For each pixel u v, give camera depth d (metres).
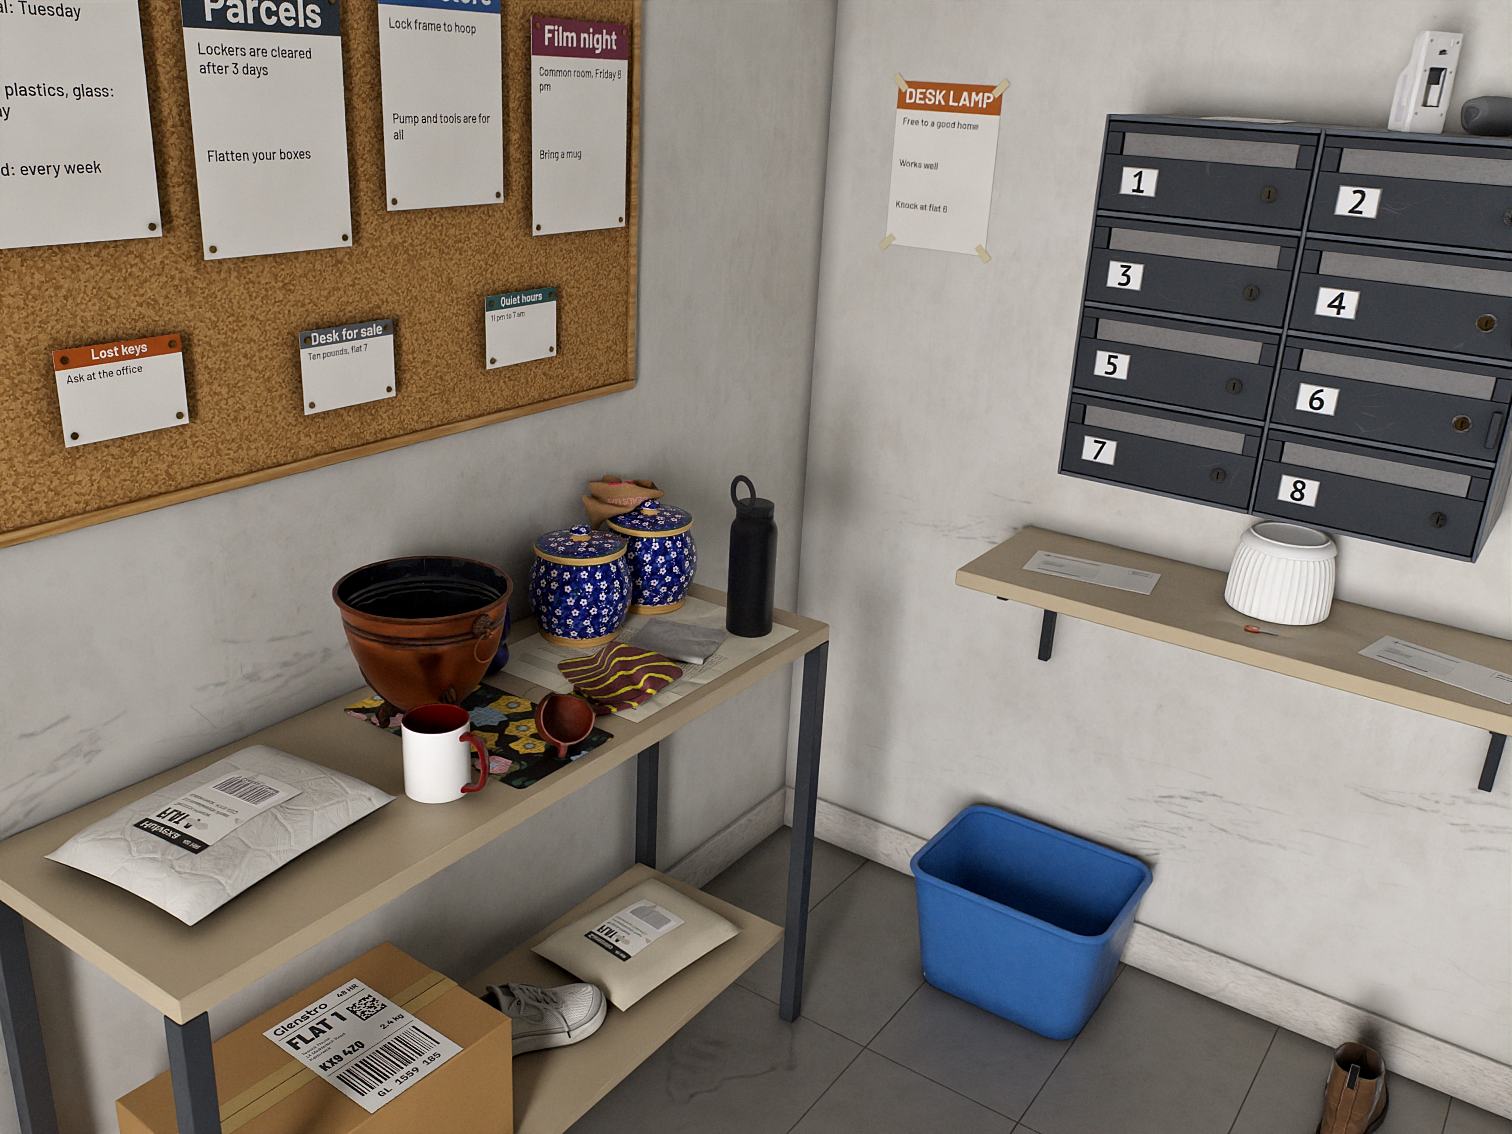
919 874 2.475
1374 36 2.006
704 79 2.213
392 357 1.771
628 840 2.581
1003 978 2.456
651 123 2.128
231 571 1.668
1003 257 2.434
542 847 2.353
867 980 2.582
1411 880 2.312
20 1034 1.521
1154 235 1.980
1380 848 2.328
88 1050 1.663
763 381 2.587
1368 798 2.317
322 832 1.494
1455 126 1.977
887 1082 2.324
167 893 1.365
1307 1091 2.356
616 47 1.986
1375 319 1.833
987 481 2.574
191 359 1.542
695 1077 2.312
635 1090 2.275
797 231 2.559
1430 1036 2.360
